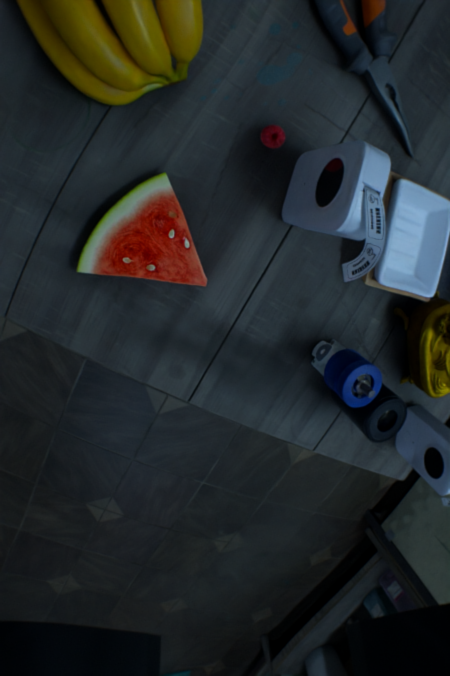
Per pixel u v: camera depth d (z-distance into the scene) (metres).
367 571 1.603
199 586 1.630
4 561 1.329
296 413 0.452
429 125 0.370
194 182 0.341
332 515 1.650
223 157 0.339
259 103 0.327
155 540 1.453
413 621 0.058
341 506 1.638
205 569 1.591
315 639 1.728
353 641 0.082
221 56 0.302
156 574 1.534
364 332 0.437
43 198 0.312
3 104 0.274
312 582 1.840
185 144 0.327
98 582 1.481
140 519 1.396
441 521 1.316
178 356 0.394
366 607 1.734
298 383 0.438
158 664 0.084
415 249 0.391
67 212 0.322
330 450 0.485
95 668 0.058
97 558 1.427
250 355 0.411
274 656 1.903
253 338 0.407
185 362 0.398
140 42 0.224
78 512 1.322
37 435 1.182
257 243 0.374
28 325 0.346
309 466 1.492
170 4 0.216
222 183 0.347
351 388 0.356
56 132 0.294
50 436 1.195
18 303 0.337
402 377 0.476
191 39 0.234
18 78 0.271
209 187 0.346
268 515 1.539
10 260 0.322
